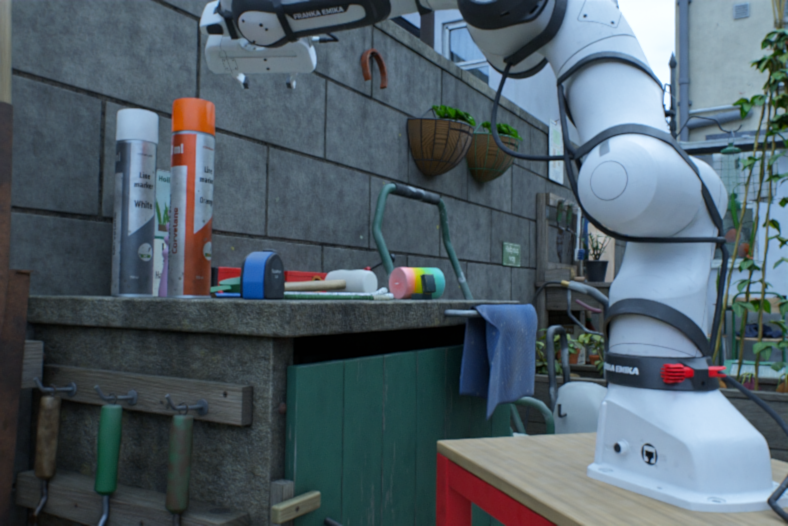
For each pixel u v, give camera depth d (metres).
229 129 1.550
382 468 1.072
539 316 3.239
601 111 0.827
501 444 0.964
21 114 1.142
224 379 0.926
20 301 1.023
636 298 0.793
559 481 0.776
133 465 1.010
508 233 2.976
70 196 1.216
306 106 1.789
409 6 1.026
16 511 1.127
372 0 1.000
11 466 1.027
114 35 1.298
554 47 0.894
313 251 1.809
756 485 0.705
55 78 1.195
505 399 1.323
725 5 8.536
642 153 0.739
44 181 1.175
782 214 6.271
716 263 6.546
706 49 8.624
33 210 1.162
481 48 0.971
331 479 0.958
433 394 1.218
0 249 0.977
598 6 0.870
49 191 1.183
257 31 1.066
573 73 0.855
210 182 1.053
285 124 1.716
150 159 1.115
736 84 8.430
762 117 2.386
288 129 1.726
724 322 6.375
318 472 0.933
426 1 1.013
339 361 0.979
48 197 1.181
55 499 1.012
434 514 1.216
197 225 1.032
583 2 0.875
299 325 0.878
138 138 1.103
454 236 2.523
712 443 0.705
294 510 0.863
